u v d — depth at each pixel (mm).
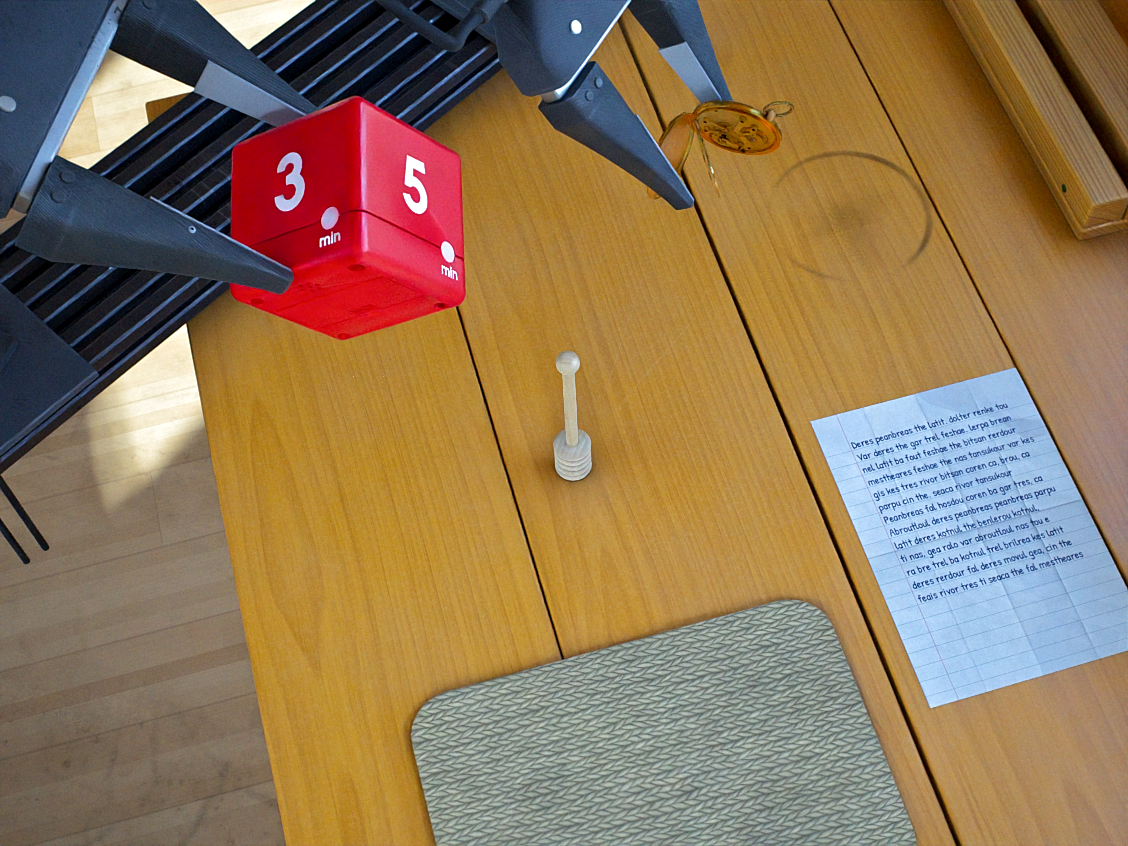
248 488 896
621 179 1001
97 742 1606
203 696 1628
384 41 1026
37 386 891
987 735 809
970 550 862
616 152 692
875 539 867
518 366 932
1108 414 904
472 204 994
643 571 862
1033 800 791
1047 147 973
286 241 531
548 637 844
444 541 875
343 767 811
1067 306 942
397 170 539
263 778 1582
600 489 889
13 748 1605
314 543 877
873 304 947
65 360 899
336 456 905
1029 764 800
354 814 798
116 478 1763
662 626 845
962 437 898
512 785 800
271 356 941
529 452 902
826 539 868
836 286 954
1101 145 989
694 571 861
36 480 1764
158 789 1579
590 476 893
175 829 1558
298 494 893
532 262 970
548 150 1015
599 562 866
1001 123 1016
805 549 866
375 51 1022
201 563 1706
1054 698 818
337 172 525
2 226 1950
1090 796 791
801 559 863
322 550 875
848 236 973
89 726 1615
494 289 961
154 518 1736
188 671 1643
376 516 884
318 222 526
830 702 818
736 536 871
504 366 932
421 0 1045
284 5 2129
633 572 862
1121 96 978
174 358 1842
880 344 932
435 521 882
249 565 871
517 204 993
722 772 801
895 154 1005
